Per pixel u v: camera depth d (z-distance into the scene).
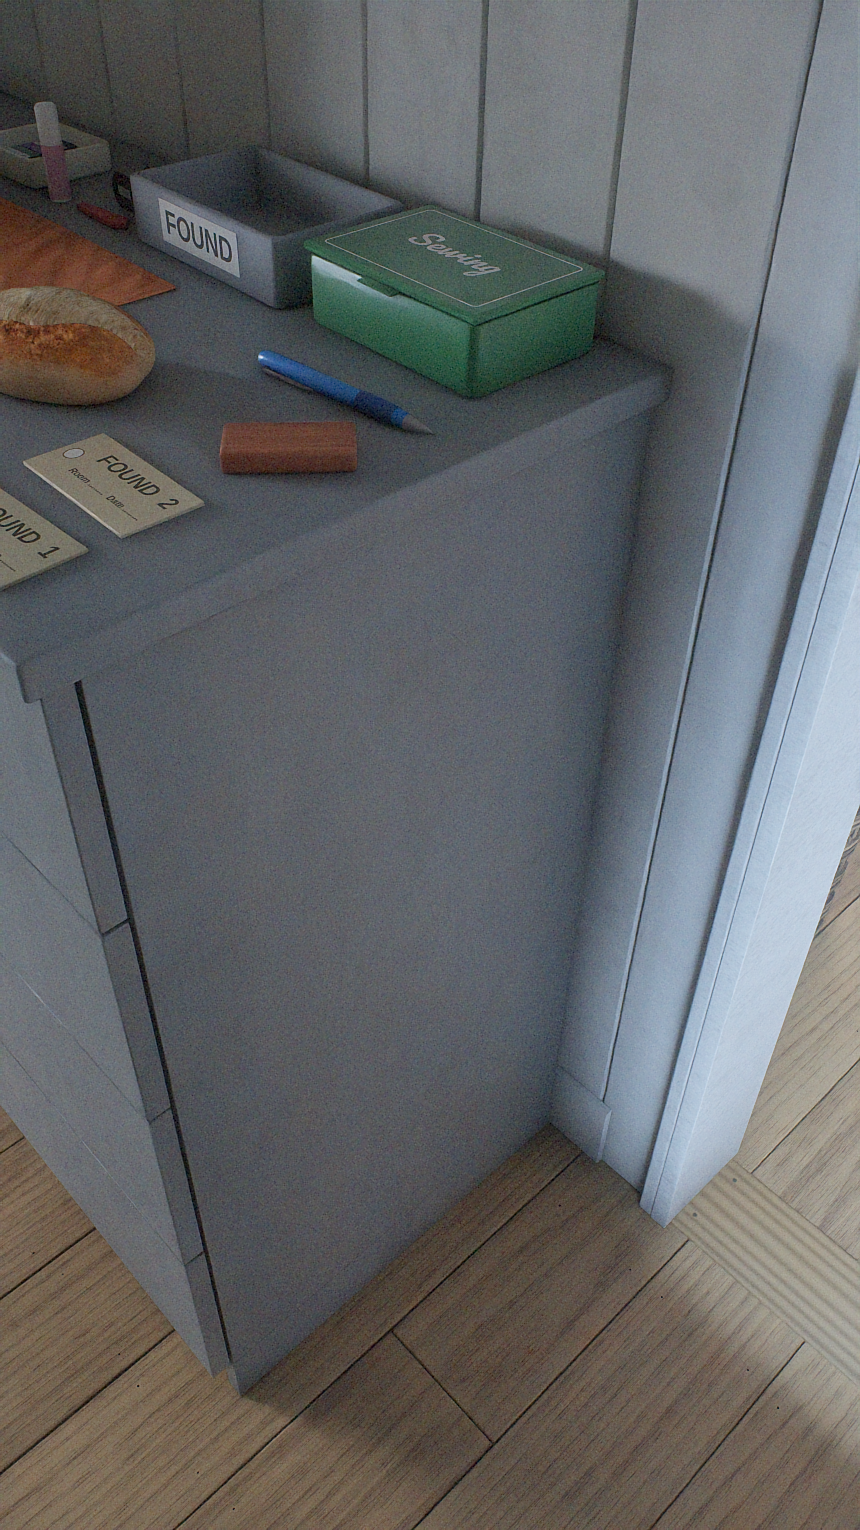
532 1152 1.291
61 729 0.563
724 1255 1.208
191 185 0.880
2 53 1.156
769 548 0.763
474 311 0.666
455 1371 1.125
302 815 0.724
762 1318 1.166
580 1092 1.238
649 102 0.681
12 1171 1.265
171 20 0.952
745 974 0.968
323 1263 1.084
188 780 0.639
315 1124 0.938
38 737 0.573
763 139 0.643
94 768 0.597
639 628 0.879
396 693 0.728
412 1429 1.088
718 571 0.801
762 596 0.784
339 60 0.840
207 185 0.888
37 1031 0.911
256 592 0.586
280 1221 0.981
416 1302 1.172
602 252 0.752
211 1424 1.089
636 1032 1.126
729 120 0.652
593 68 0.698
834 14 0.588
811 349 0.679
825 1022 1.420
